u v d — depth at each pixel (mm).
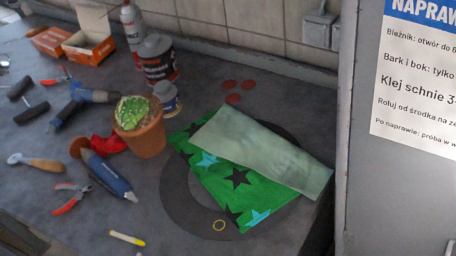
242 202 814
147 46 945
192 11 1052
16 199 726
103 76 1023
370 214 764
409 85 517
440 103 523
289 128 973
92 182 789
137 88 1004
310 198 848
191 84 1037
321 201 866
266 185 849
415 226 747
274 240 776
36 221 702
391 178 666
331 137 971
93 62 1035
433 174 628
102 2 1120
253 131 922
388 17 452
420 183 653
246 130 922
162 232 746
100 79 1013
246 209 804
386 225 775
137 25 948
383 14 452
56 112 909
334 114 1023
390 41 476
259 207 811
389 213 742
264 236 779
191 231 753
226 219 782
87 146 826
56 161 779
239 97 1020
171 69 1007
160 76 991
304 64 1062
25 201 727
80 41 1077
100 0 1114
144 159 854
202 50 1113
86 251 684
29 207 719
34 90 953
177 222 760
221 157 882
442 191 651
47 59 1050
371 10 452
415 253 819
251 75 1086
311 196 852
